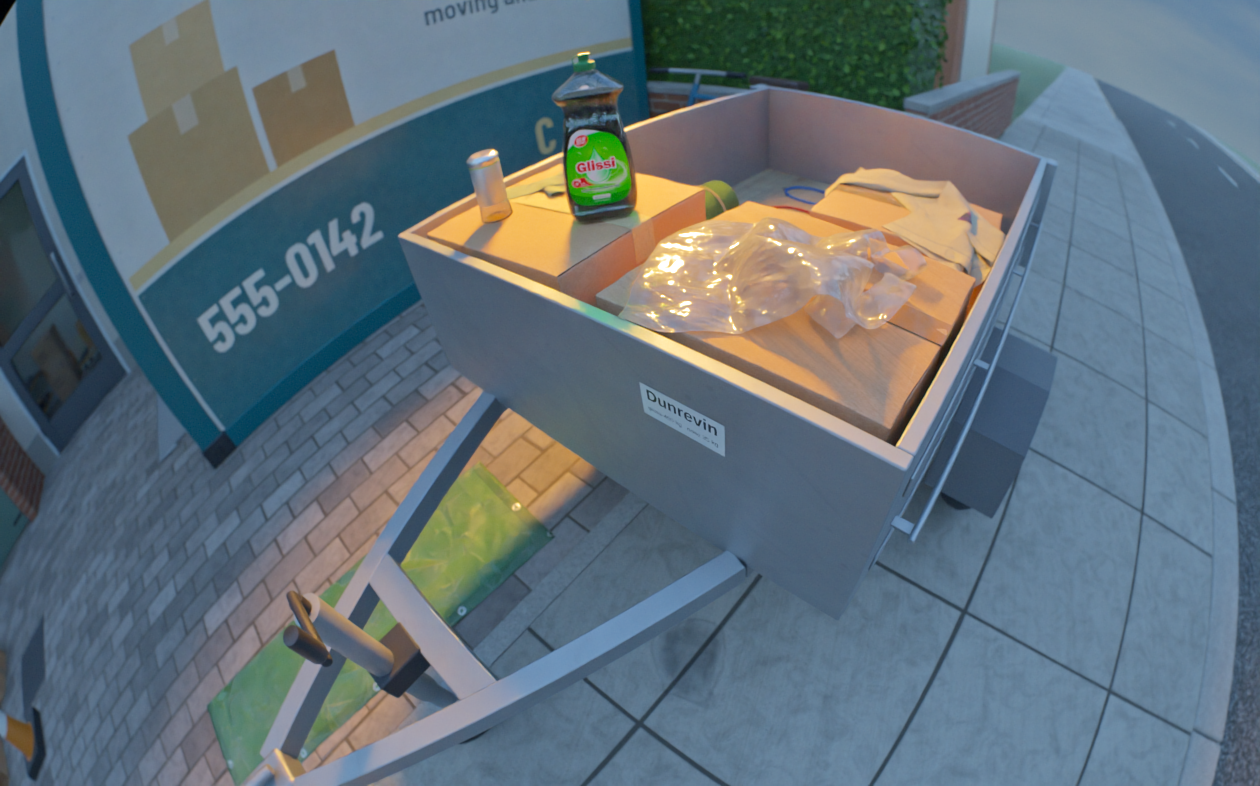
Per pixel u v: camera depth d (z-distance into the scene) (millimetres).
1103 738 791
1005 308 1821
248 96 959
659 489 751
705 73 1991
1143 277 2092
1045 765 786
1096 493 1227
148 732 723
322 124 1265
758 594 1125
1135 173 3686
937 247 766
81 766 501
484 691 605
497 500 1315
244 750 789
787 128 1522
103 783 517
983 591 1081
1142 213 2818
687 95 2345
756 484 577
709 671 1013
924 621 1050
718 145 1409
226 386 1385
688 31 2203
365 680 972
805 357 528
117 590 1029
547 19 1739
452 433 917
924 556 1156
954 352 512
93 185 586
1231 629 862
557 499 1315
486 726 602
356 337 1831
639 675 1010
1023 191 1171
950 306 588
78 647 812
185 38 613
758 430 511
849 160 1472
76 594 965
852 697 954
